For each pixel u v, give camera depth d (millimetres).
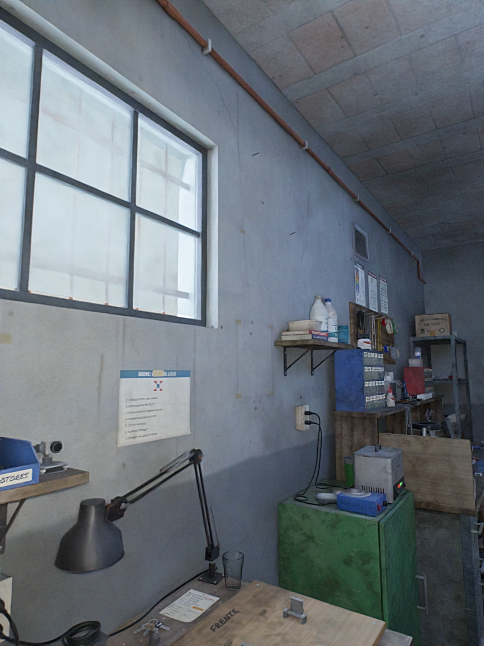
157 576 1224
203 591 1262
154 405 1264
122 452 1153
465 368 4559
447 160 2860
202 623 1070
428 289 4903
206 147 1659
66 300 1105
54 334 1013
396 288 3846
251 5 1646
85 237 2865
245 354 1695
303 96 2190
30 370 957
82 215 2858
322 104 2256
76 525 898
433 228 4215
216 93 1663
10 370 920
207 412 1469
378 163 2897
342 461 2207
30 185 1053
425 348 4752
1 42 1129
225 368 1576
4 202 2426
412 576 1830
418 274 4640
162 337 1314
